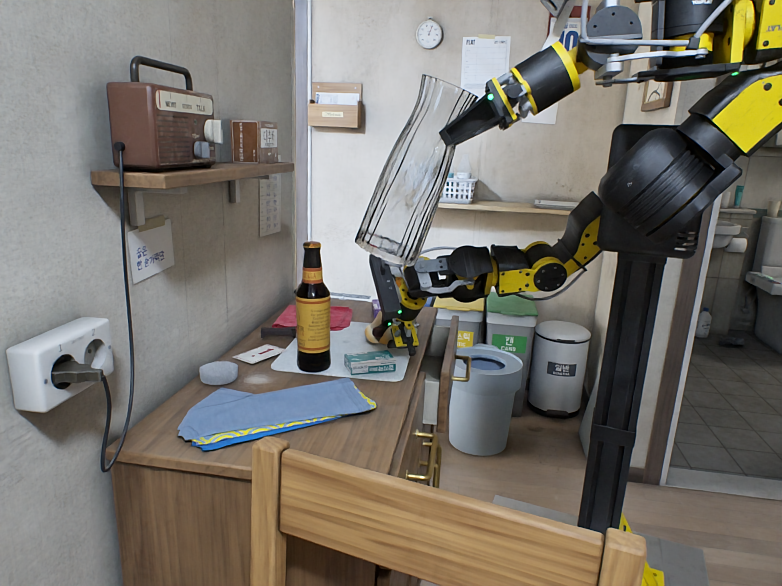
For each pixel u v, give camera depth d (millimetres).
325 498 615
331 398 892
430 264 959
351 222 2829
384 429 830
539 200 2579
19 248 598
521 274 955
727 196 3698
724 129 575
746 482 2153
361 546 607
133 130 683
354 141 2721
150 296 846
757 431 2555
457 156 2659
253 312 1247
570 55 623
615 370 825
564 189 2618
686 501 2029
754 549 1798
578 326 2610
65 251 665
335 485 607
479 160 2647
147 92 669
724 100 567
